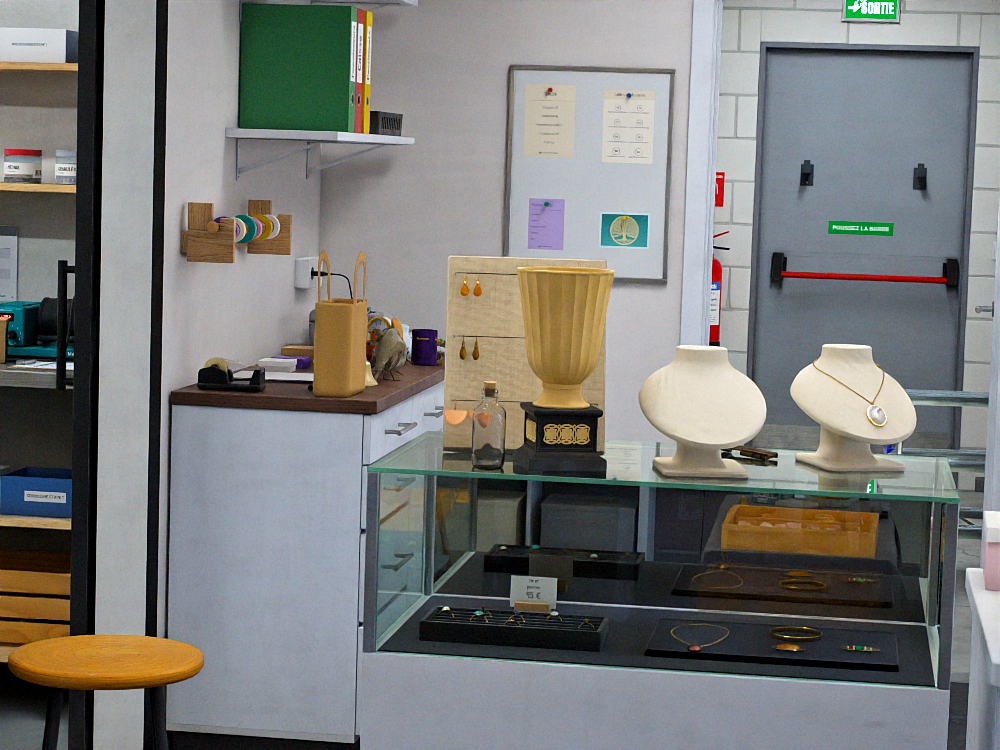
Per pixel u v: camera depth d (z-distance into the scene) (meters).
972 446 10.628
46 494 5.825
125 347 5.213
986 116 10.491
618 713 2.651
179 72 5.330
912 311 10.688
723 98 10.665
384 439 5.457
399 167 6.744
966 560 8.727
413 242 6.757
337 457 5.310
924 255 10.658
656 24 6.594
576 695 2.657
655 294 6.662
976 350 10.588
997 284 7.183
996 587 3.110
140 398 5.218
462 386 2.832
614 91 6.619
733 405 2.671
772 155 10.724
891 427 2.742
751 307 10.729
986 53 10.465
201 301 5.597
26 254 6.316
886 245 10.680
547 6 6.637
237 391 5.389
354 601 5.333
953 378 10.686
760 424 2.671
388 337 5.753
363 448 5.300
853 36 10.551
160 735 3.843
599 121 6.633
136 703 5.283
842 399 2.762
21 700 6.050
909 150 10.627
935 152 10.609
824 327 10.757
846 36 10.556
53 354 6.037
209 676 5.403
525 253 6.699
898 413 2.765
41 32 6.050
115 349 5.217
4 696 6.088
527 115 6.663
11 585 5.893
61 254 6.300
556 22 6.637
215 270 5.708
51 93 6.265
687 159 6.602
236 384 5.384
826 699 2.613
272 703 5.385
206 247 5.390
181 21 5.328
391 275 6.776
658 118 6.606
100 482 5.250
